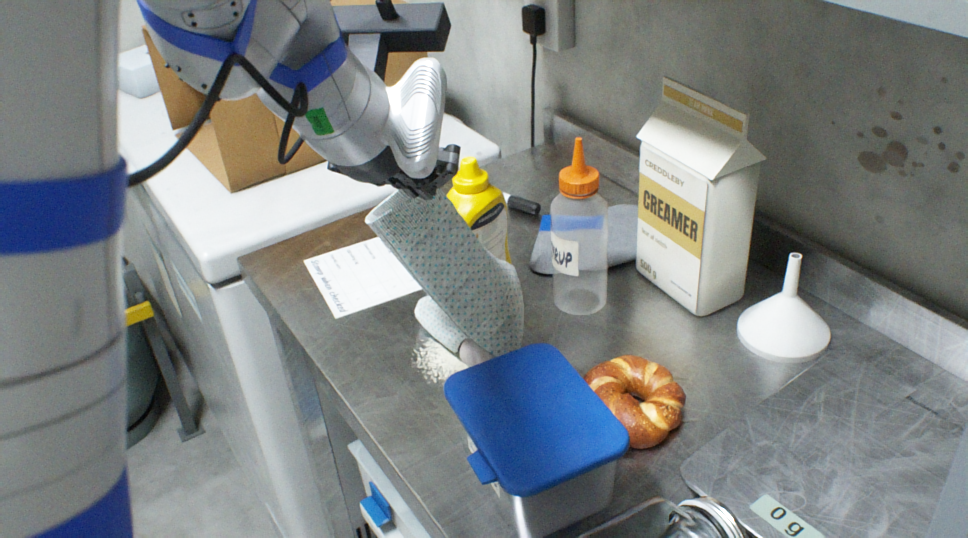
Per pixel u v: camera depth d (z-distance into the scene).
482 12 1.438
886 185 0.877
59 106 0.201
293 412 1.384
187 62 0.463
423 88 0.622
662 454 0.804
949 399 0.835
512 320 0.886
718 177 0.863
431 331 0.954
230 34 0.431
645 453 0.806
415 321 1.004
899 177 0.860
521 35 1.361
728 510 0.657
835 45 0.867
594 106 1.263
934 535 0.385
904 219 0.873
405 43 0.663
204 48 0.436
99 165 0.219
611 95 1.218
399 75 1.379
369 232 1.181
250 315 1.252
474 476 0.799
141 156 1.446
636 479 0.781
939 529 0.381
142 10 0.435
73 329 0.216
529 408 0.744
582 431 0.717
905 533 0.686
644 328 0.961
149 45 1.413
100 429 0.234
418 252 0.837
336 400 0.928
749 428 0.793
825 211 0.959
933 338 0.866
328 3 0.508
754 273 1.033
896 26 0.802
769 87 0.962
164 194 1.325
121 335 0.244
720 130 0.874
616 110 1.221
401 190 0.825
